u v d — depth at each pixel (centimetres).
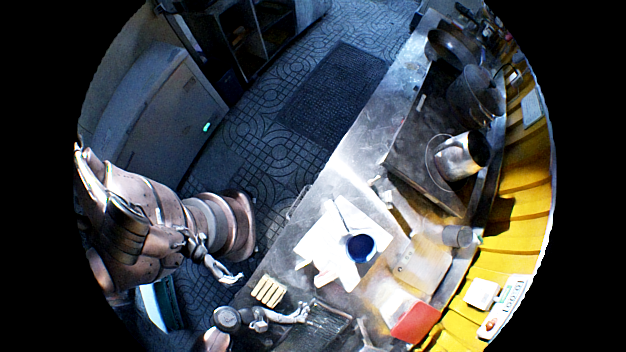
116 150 72.8
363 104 165.7
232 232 98.5
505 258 38.4
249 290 60.3
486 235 55.2
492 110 47.1
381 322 57.0
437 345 39.9
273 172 155.4
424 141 62.5
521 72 48.6
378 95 73.9
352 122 162.3
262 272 61.7
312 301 57.7
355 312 58.3
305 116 163.5
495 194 56.4
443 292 54.4
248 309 38.5
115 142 72.0
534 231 28.6
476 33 86.2
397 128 71.1
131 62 85.8
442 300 51.8
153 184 48.8
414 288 59.3
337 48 179.4
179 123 115.9
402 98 73.8
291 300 59.6
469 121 58.8
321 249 63.1
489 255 47.6
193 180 154.9
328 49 180.0
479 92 47.9
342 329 54.9
